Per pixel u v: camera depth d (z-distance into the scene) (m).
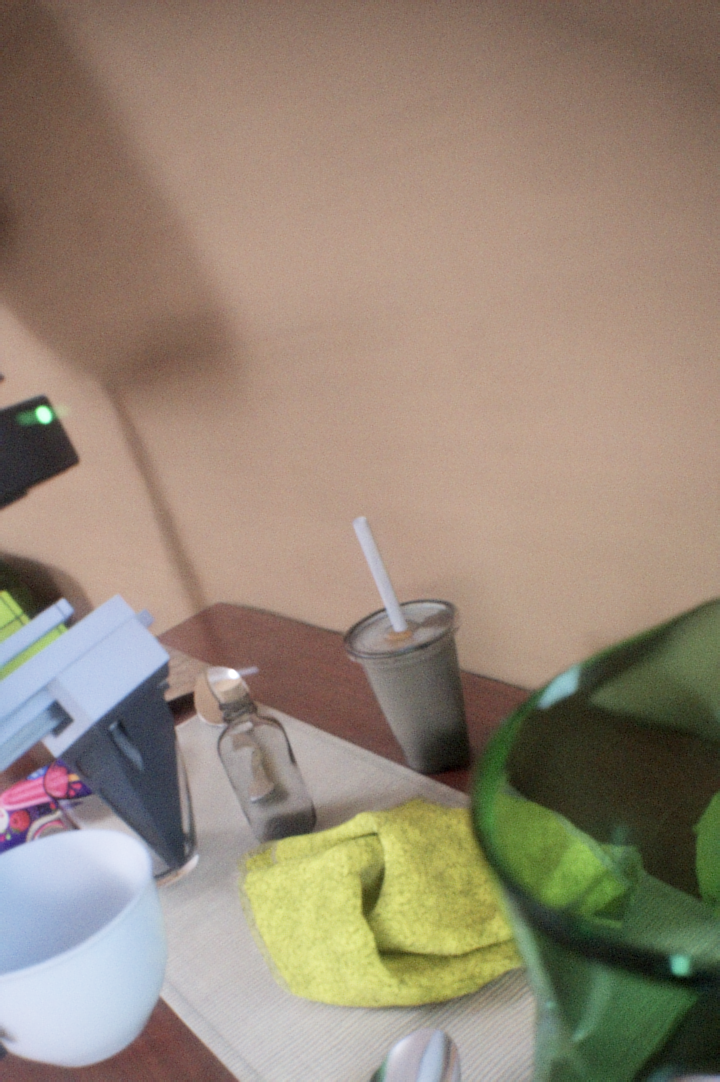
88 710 0.320
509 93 0.380
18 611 0.343
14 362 1.135
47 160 0.771
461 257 0.471
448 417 0.556
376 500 0.668
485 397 0.520
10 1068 0.460
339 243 0.540
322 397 0.650
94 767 0.341
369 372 0.592
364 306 0.558
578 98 0.354
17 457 0.268
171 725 0.348
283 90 0.493
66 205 0.791
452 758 0.562
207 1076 0.418
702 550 0.453
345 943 0.402
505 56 0.367
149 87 0.589
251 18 0.472
